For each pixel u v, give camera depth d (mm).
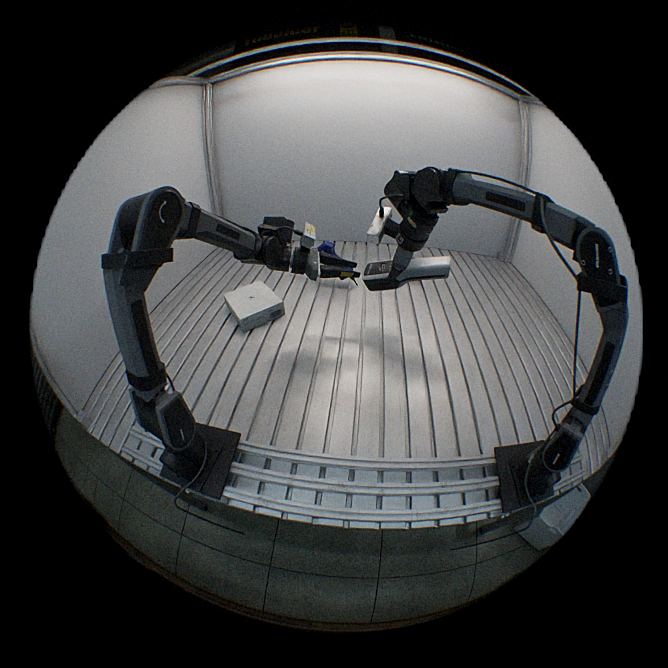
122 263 188
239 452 428
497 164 826
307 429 474
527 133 636
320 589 701
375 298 813
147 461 364
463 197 304
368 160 934
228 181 1034
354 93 732
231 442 418
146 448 404
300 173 1000
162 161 659
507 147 753
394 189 418
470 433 447
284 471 405
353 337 675
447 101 685
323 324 717
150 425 281
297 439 457
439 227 1086
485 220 1017
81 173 279
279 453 413
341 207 1090
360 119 814
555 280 731
